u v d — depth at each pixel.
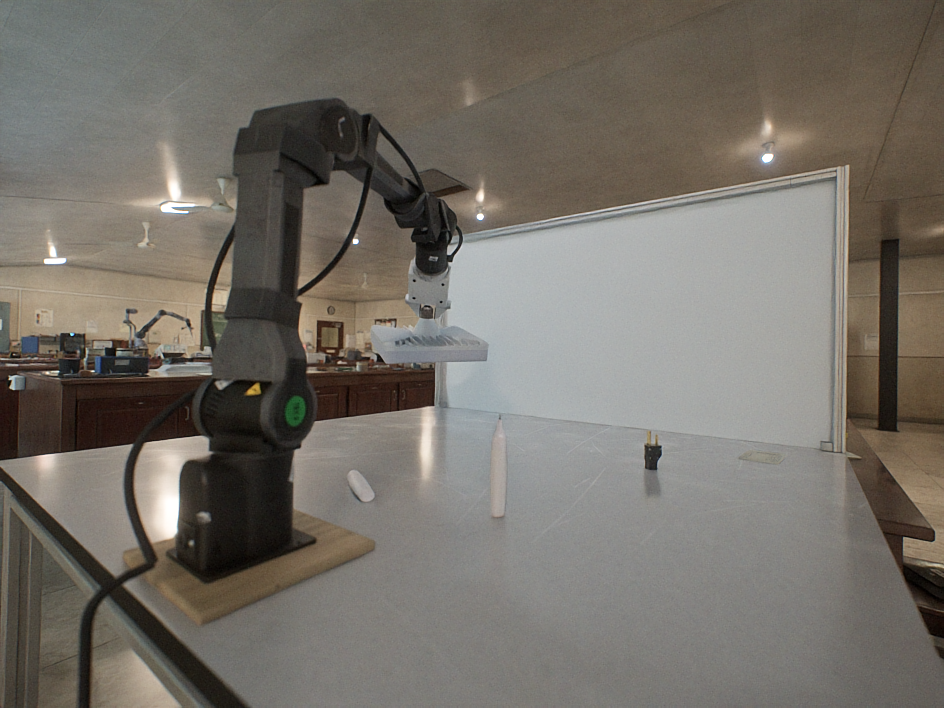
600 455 0.831
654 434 1.069
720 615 0.321
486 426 1.138
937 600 1.201
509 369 1.389
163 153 3.820
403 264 9.732
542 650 0.279
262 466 0.375
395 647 0.279
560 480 0.660
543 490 0.609
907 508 1.022
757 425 0.999
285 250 0.397
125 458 0.739
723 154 4.190
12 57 2.254
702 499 0.584
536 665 0.266
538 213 6.044
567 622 0.309
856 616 0.323
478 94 3.253
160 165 4.122
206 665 0.262
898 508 1.021
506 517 0.506
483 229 6.873
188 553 0.351
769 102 3.328
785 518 0.520
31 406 2.984
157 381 2.863
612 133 3.837
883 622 0.316
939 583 1.233
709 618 0.317
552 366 1.301
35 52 2.232
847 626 0.311
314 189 5.309
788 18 2.506
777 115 3.503
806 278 0.951
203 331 12.922
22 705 0.703
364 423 1.148
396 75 2.842
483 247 1.457
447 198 5.528
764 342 0.994
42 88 2.578
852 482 0.680
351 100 3.143
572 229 1.272
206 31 2.199
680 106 3.404
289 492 0.398
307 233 7.311
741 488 0.637
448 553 0.412
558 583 0.362
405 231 7.074
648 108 3.440
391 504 0.541
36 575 0.708
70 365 3.001
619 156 4.275
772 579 0.375
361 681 0.250
